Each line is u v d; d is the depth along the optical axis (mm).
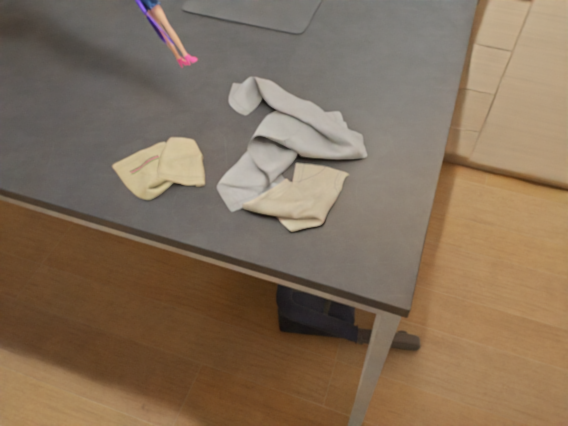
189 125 1212
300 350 1732
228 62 1376
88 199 1059
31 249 1986
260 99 1274
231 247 985
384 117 1239
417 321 1808
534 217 2120
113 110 1242
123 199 1060
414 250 987
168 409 1604
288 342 1749
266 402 1620
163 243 1020
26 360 1700
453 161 2312
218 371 1682
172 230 1010
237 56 1394
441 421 1592
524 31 1724
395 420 1591
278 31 1476
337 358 1716
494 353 1737
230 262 989
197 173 1092
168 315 1810
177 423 1577
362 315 1819
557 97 1861
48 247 1993
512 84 1881
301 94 1293
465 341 1763
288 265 960
